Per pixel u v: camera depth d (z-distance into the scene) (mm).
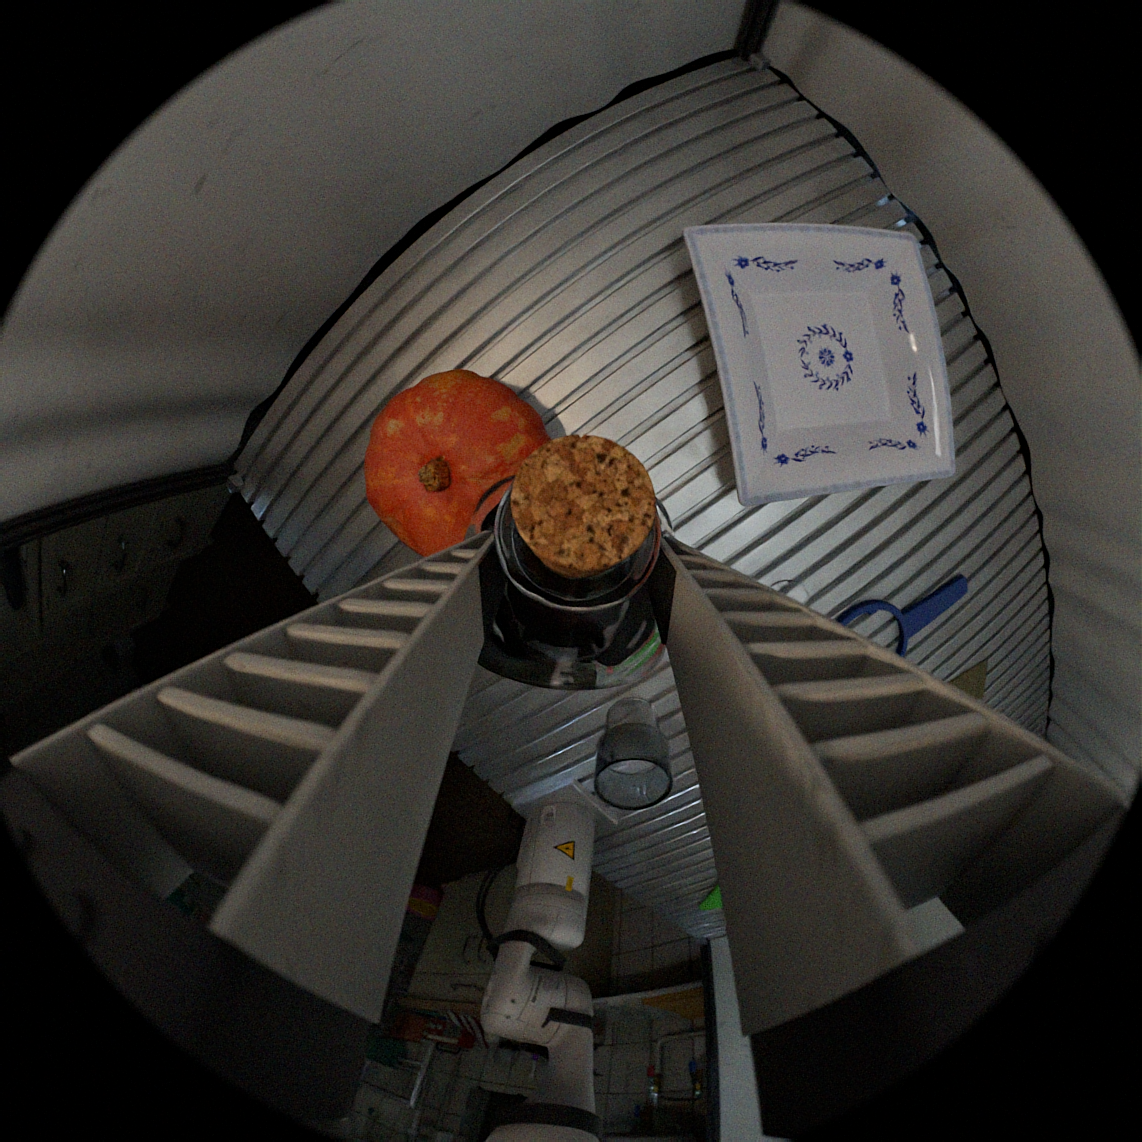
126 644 1657
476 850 1726
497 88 199
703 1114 447
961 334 291
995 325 254
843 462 331
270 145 140
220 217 165
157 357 224
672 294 342
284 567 1347
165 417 295
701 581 73
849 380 333
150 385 236
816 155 254
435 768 51
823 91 195
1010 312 218
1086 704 300
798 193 279
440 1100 736
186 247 162
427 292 376
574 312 366
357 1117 628
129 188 84
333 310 375
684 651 67
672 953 1102
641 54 205
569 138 290
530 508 67
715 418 387
